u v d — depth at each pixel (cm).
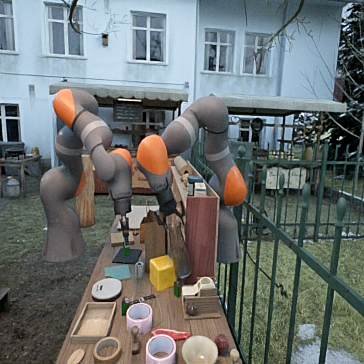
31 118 784.0
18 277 280.1
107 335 90.6
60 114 116.0
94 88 522.6
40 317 225.2
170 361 78.8
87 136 112.4
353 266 329.0
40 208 496.9
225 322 100.7
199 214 115.4
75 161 134.0
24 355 188.6
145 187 602.8
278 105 577.4
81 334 91.4
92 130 112.3
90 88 521.5
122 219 104.9
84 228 413.9
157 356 84.8
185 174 166.0
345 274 312.1
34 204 516.3
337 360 194.6
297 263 101.3
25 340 201.3
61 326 216.4
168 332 93.2
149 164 103.1
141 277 127.2
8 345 196.3
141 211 216.3
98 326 95.1
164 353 86.0
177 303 110.2
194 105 127.0
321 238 402.8
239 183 137.3
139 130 797.0
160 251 131.0
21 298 247.8
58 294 255.7
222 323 100.1
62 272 292.6
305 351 201.4
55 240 138.3
